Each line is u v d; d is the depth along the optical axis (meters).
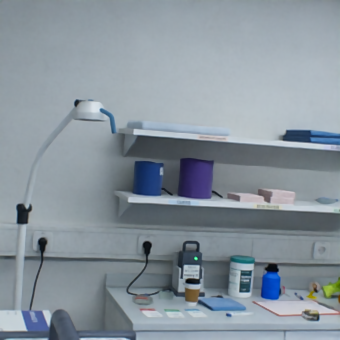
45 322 1.939
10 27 2.748
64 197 2.865
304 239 3.125
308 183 3.176
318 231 3.211
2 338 0.901
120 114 2.902
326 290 3.021
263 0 3.040
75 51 2.828
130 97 2.908
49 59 2.801
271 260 3.087
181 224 3.019
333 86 3.171
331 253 3.170
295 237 3.112
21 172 2.807
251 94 3.061
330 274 3.248
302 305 2.847
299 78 3.120
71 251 2.829
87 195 2.891
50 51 2.799
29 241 2.777
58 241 2.810
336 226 3.236
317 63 3.139
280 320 2.590
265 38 3.057
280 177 3.134
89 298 2.930
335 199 3.097
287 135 3.049
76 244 2.832
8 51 2.753
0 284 2.820
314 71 3.138
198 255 2.872
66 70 2.824
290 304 2.848
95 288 2.934
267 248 3.077
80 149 2.867
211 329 2.481
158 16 2.913
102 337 0.939
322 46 3.139
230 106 3.038
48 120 2.820
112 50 2.870
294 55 3.104
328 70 3.157
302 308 2.793
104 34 2.855
